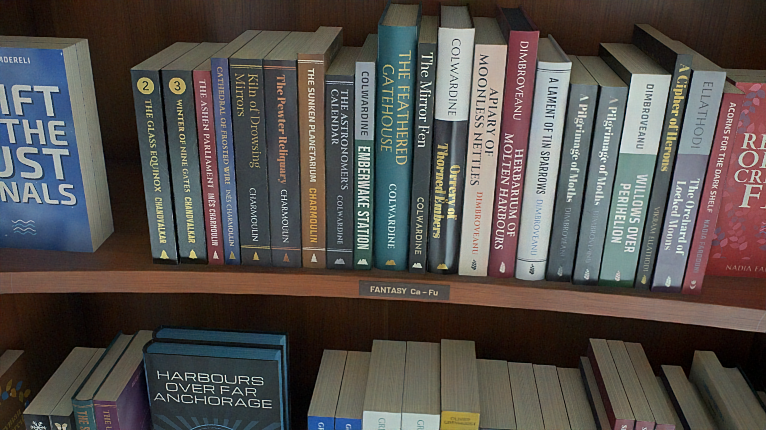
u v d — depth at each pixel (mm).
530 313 1068
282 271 733
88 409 810
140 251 766
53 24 948
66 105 699
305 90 668
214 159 697
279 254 735
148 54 955
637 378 842
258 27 931
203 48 753
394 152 689
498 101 661
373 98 668
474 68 650
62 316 1061
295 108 673
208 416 875
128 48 954
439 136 678
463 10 754
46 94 696
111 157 1018
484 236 715
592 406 837
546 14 898
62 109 701
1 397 874
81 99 719
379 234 727
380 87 668
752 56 900
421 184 697
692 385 883
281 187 706
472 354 901
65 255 755
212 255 739
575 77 670
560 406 842
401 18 700
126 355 884
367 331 1101
